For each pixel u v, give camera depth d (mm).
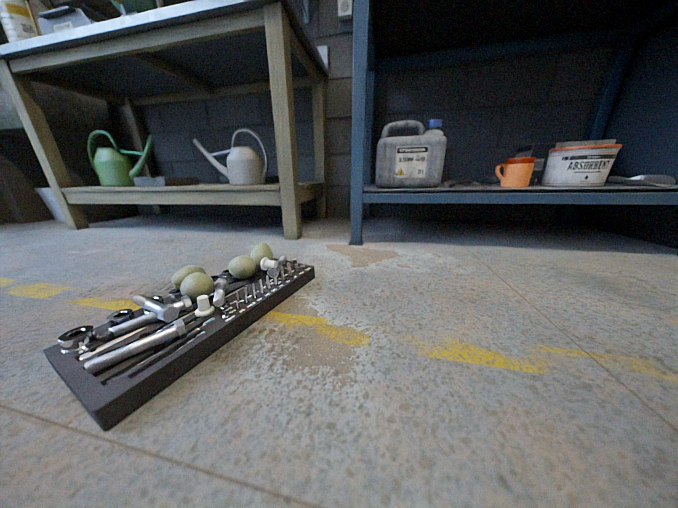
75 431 251
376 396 284
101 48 907
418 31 934
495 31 944
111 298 535
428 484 202
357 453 226
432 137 803
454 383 300
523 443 232
